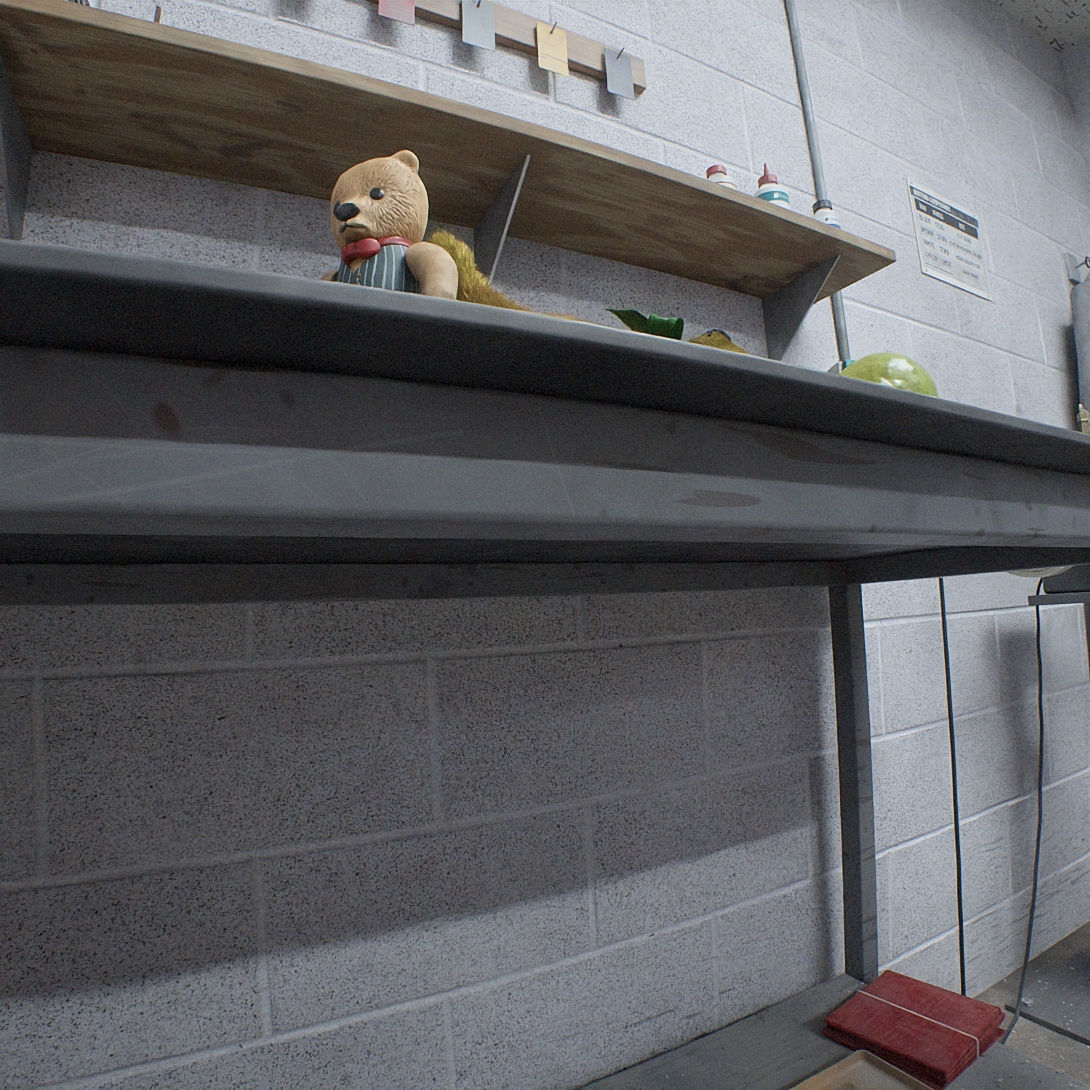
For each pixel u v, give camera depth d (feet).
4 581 1.772
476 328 0.489
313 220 2.583
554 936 2.705
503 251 2.967
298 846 2.312
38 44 1.713
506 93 3.076
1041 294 5.414
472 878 2.580
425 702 2.582
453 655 2.666
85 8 1.671
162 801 2.124
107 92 1.923
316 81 1.980
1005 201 5.327
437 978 2.466
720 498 0.723
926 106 4.923
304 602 2.419
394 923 2.421
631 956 2.860
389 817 2.465
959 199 4.939
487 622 2.736
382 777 2.472
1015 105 5.743
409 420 0.575
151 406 0.481
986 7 5.796
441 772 2.578
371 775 2.454
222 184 2.428
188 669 2.221
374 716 2.487
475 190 2.622
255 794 2.262
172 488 0.483
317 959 2.281
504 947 2.602
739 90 3.877
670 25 3.663
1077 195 6.144
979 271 4.904
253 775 2.267
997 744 4.317
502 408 0.616
